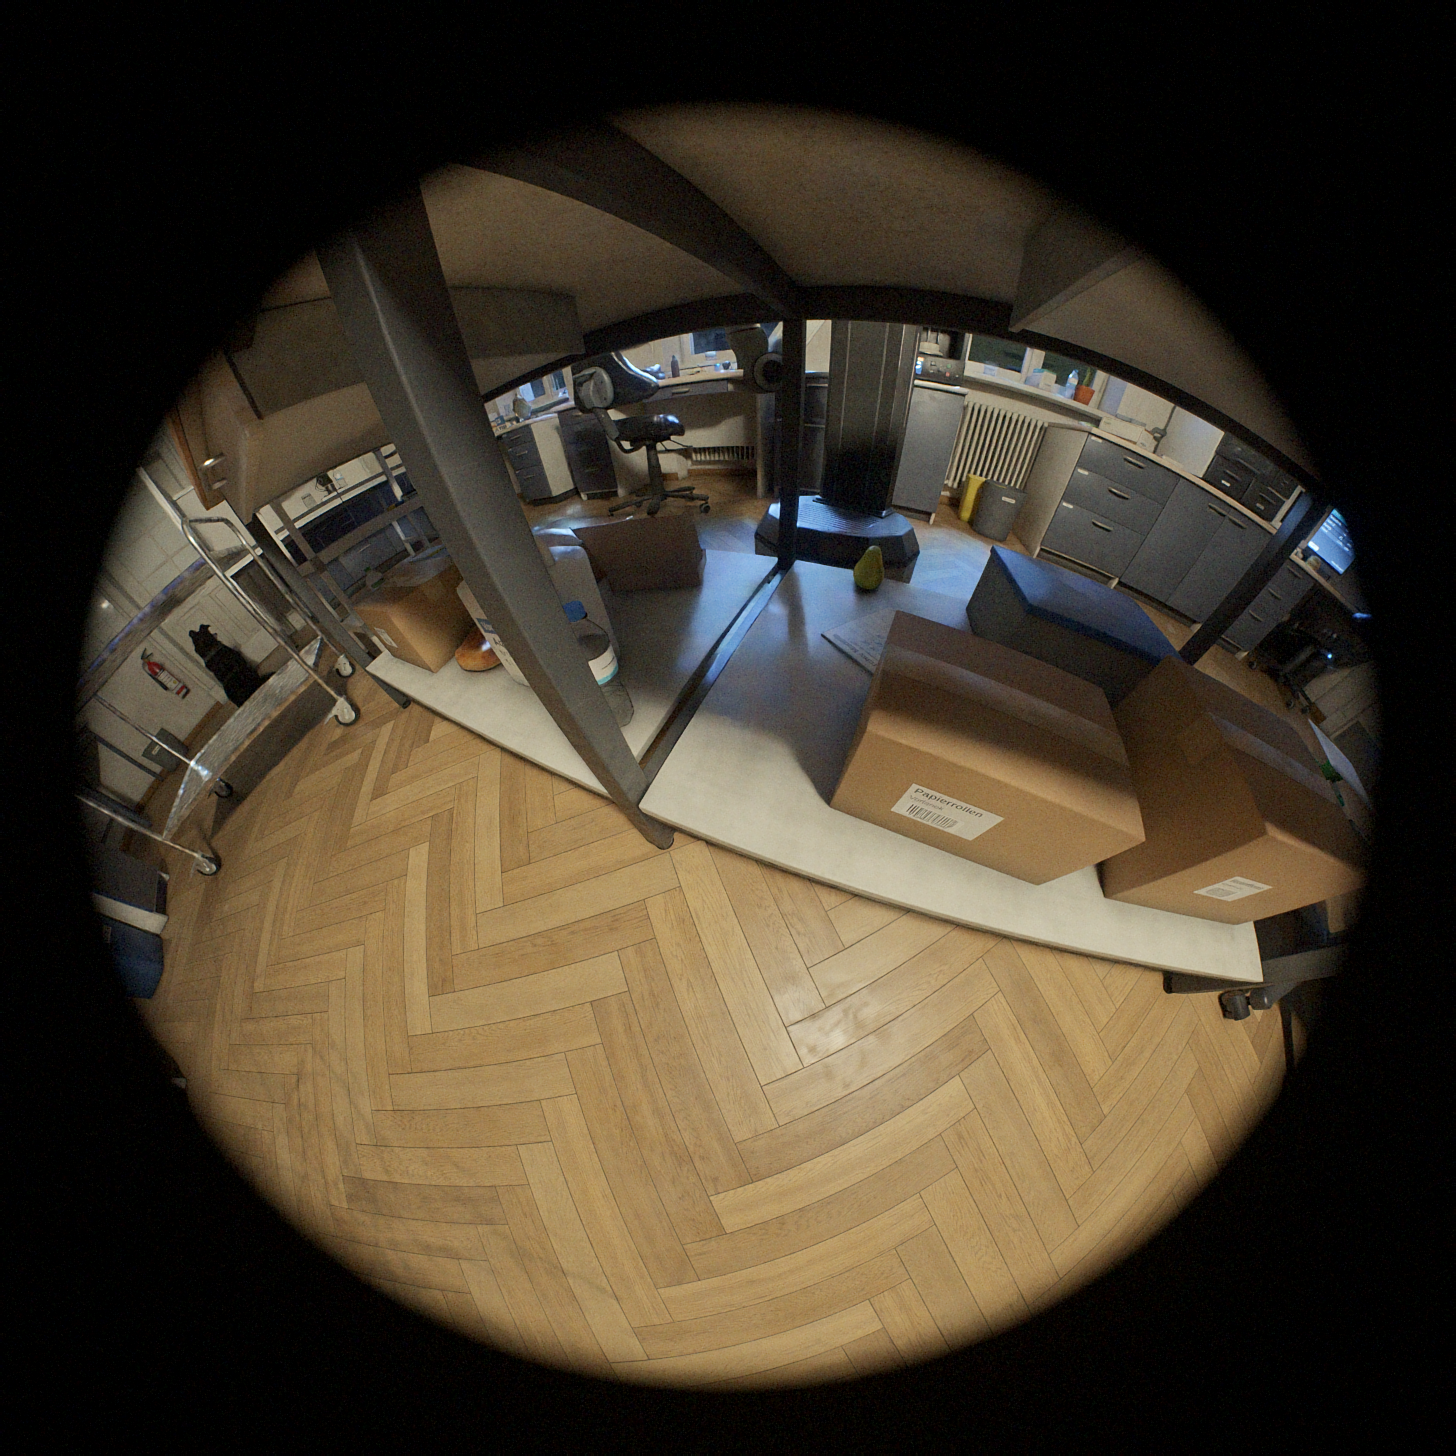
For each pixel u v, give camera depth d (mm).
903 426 693
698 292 318
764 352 492
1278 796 107
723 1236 204
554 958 467
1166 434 685
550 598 198
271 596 1529
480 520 132
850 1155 271
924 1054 347
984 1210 173
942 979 411
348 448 310
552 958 467
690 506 1867
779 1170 267
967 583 1149
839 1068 354
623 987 442
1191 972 188
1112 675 376
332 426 191
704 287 300
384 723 852
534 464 2143
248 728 587
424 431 85
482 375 298
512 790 671
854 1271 150
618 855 578
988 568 541
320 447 226
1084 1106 226
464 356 78
